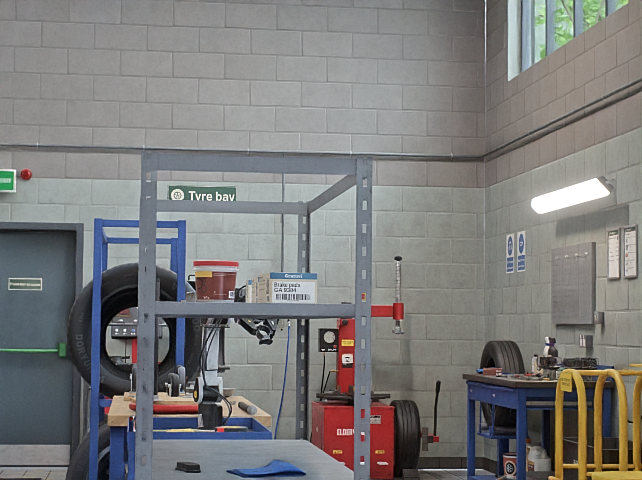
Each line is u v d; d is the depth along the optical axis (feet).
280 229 41.587
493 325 41.101
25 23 41.018
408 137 42.220
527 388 30.454
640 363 29.099
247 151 41.430
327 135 41.921
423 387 41.842
